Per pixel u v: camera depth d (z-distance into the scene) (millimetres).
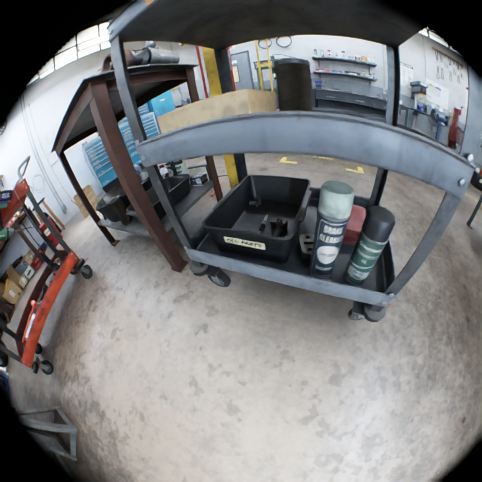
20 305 727
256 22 142
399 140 125
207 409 398
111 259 926
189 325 600
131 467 184
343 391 390
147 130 2131
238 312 620
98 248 1053
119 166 376
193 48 1789
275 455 283
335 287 375
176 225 433
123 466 173
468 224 735
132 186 447
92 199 1676
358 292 356
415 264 239
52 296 501
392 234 779
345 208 272
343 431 301
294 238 516
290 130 176
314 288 408
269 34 211
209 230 475
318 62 1758
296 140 184
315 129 164
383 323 503
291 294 643
